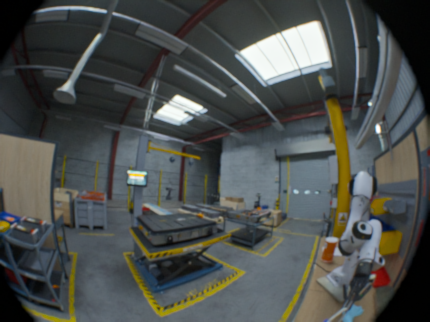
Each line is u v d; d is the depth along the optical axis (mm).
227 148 10162
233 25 2437
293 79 4058
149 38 1992
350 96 3250
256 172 8031
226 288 1565
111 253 2052
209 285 1646
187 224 1975
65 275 816
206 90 5693
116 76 4345
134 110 7467
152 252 1382
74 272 1042
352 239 250
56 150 1048
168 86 5427
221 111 7171
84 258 1515
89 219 2810
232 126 9431
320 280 506
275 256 2464
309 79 3744
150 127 10243
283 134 7054
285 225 4832
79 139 6781
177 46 2308
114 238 2763
